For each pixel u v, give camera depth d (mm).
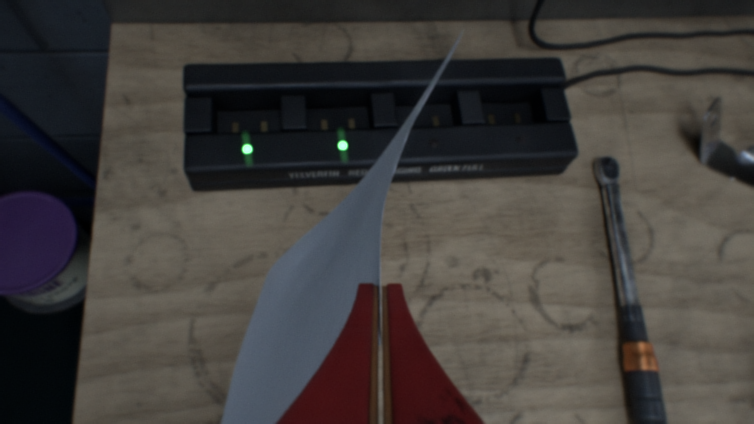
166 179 530
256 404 294
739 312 535
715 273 548
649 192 576
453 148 516
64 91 745
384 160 341
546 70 546
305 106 519
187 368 467
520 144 525
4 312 791
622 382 498
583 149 589
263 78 511
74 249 707
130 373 461
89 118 810
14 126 812
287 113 513
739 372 512
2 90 732
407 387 86
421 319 502
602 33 653
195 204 523
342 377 89
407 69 531
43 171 948
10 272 688
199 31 599
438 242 532
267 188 537
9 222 711
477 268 526
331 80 518
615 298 528
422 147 513
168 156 540
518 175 558
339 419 78
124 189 522
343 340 102
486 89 546
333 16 611
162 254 502
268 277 456
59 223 717
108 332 472
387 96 531
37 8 604
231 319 486
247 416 306
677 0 643
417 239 531
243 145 496
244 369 373
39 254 699
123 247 501
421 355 96
